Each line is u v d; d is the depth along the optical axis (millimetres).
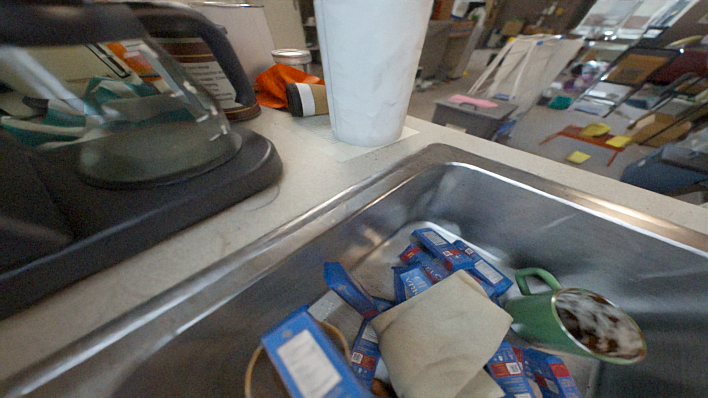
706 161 1352
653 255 206
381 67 204
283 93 400
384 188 231
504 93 1813
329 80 234
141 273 155
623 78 2253
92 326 130
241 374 205
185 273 156
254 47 408
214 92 295
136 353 119
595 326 239
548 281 249
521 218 272
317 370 129
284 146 292
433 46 3008
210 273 153
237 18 364
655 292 228
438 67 3473
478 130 1295
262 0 2490
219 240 178
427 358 210
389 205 258
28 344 122
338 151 287
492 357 218
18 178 142
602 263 244
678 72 3426
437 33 2874
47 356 116
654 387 200
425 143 312
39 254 118
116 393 111
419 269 273
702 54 3188
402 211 321
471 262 290
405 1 164
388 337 227
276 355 133
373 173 254
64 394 106
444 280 264
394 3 163
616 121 2471
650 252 206
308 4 3305
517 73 1680
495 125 1265
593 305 238
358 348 236
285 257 166
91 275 153
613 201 230
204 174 182
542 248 283
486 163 274
